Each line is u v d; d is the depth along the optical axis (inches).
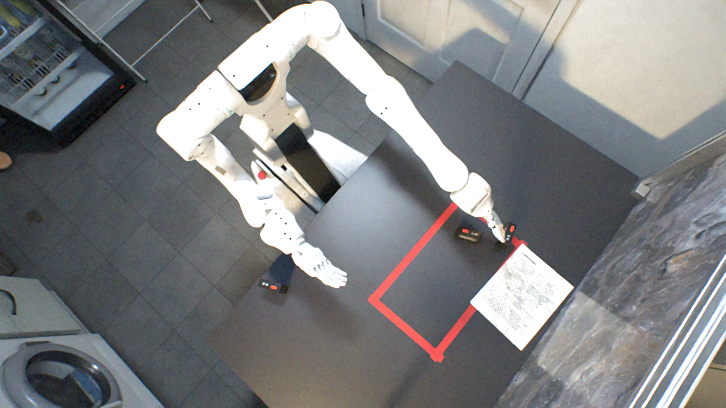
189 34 100.11
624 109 59.94
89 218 87.12
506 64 69.81
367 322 49.57
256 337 49.86
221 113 37.06
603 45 53.78
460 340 48.29
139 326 79.61
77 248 85.25
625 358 29.80
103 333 79.64
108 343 79.01
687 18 44.03
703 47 45.29
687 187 41.48
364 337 49.07
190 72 96.73
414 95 91.11
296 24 38.02
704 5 41.91
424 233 52.42
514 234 51.65
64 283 83.16
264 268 81.50
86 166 90.93
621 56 53.25
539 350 45.66
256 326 50.25
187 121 35.76
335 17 38.82
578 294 47.24
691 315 24.35
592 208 52.02
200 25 100.73
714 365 34.07
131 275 82.78
